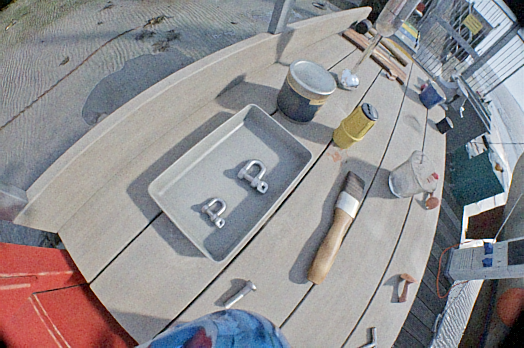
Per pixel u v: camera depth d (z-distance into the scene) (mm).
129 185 264
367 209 329
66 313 207
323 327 234
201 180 288
